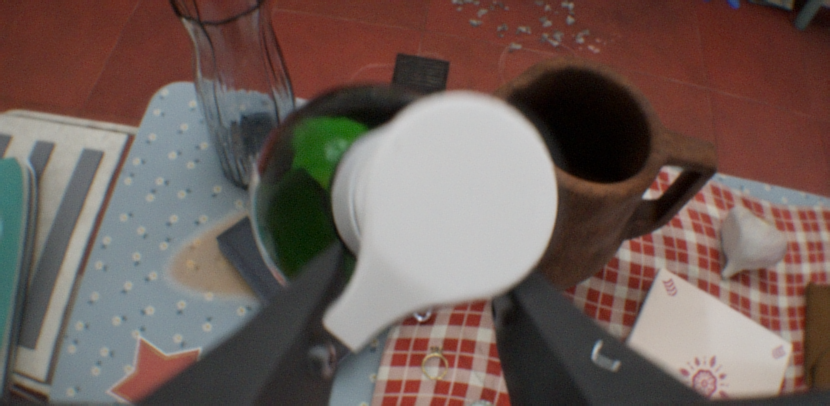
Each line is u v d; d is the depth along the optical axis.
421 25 1.775
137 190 0.517
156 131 0.546
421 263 0.093
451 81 1.687
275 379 0.082
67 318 0.911
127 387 0.437
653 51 1.823
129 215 0.505
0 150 0.529
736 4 1.976
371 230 0.091
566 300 0.099
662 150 0.372
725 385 0.458
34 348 0.448
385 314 0.094
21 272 0.465
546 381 0.089
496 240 0.097
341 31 1.739
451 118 0.095
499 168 0.097
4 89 1.558
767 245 0.490
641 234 0.463
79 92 1.572
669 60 1.813
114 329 0.458
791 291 0.526
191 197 0.519
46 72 1.596
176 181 0.525
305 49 1.697
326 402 0.109
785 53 1.908
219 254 0.498
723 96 1.770
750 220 0.496
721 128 1.710
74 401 0.426
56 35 1.663
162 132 0.546
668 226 0.547
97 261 0.483
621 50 1.808
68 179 0.526
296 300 0.100
